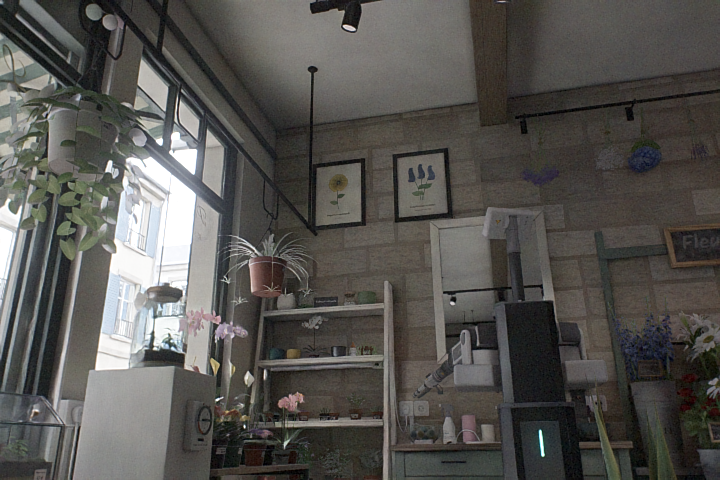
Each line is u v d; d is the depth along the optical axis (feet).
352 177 13.006
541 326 7.404
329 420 10.341
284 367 11.243
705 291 10.565
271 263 8.209
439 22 10.545
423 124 13.104
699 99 11.812
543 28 10.726
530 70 11.905
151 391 5.341
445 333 11.331
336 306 11.400
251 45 11.080
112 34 8.098
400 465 9.327
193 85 10.176
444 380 11.095
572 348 8.009
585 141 12.078
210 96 10.660
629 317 10.717
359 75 11.998
